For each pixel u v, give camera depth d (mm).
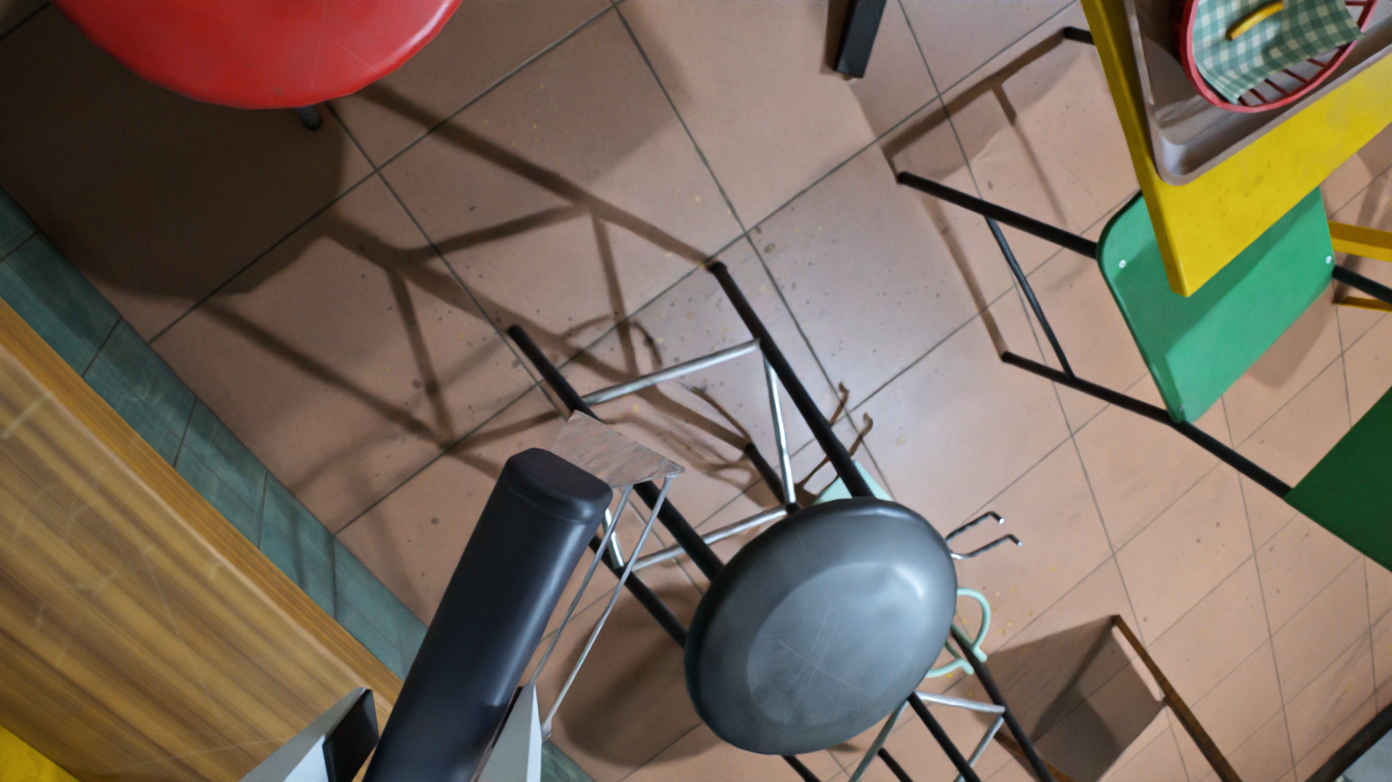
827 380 1625
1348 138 827
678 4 1296
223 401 1274
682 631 1133
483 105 1255
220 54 550
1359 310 2120
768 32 1357
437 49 1206
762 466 1519
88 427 349
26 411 335
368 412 1358
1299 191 828
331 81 583
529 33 1240
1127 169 1692
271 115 1162
